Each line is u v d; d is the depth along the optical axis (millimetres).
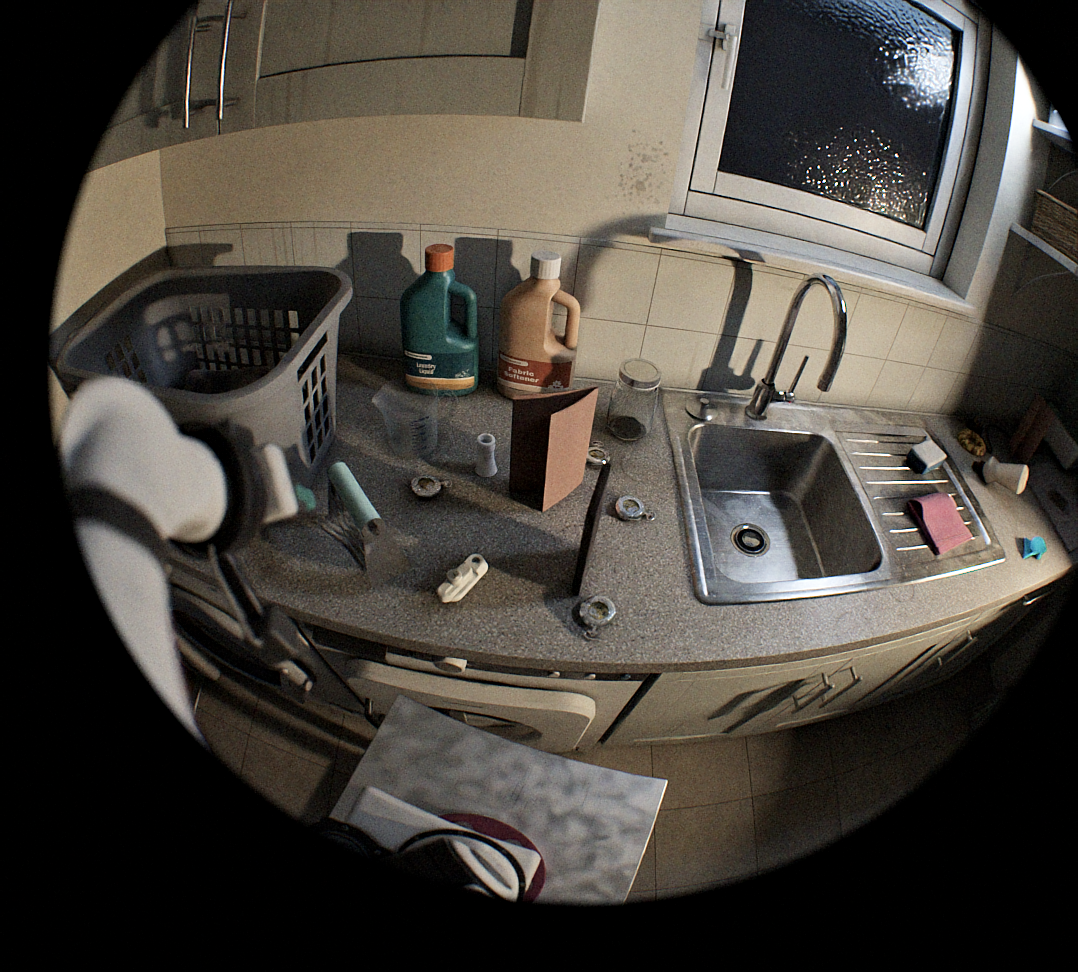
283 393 535
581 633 565
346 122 745
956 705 1061
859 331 974
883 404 1088
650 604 612
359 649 603
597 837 377
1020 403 1097
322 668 766
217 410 436
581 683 684
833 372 708
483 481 768
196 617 629
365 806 261
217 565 161
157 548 84
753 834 802
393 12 405
